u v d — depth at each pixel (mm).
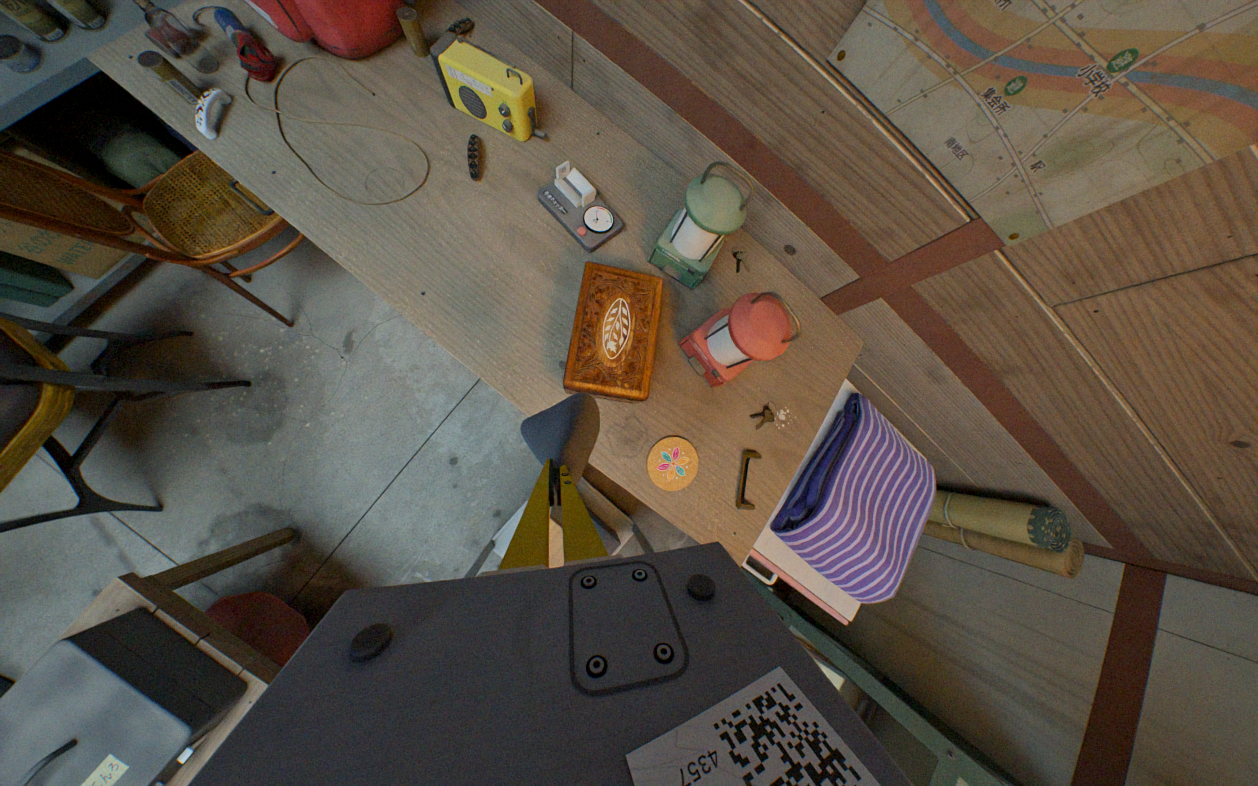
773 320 392
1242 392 307
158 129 989
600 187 564
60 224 518
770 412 567
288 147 453
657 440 523
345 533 1049
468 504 1153
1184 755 436
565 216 518
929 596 918
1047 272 354
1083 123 248
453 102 511
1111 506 545
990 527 687
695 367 522
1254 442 330
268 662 659
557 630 51
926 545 1023
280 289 1103
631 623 53
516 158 537
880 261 491
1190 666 482
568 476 148
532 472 1219
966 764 412
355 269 457
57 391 615
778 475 562
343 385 1112
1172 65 199
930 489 671
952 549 948
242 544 846
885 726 793
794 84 375
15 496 842
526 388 490
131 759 460
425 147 505
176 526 935
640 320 447
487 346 486
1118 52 210
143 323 986
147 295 1000
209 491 971
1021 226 335
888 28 282
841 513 583
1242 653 447
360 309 1158
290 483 1031
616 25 439
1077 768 512
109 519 894
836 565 608
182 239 757
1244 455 346
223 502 976
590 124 578
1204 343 301
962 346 509
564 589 60
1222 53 182
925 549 1018
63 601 836
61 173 595
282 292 1103
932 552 993
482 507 1163
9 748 424
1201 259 260
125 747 460
